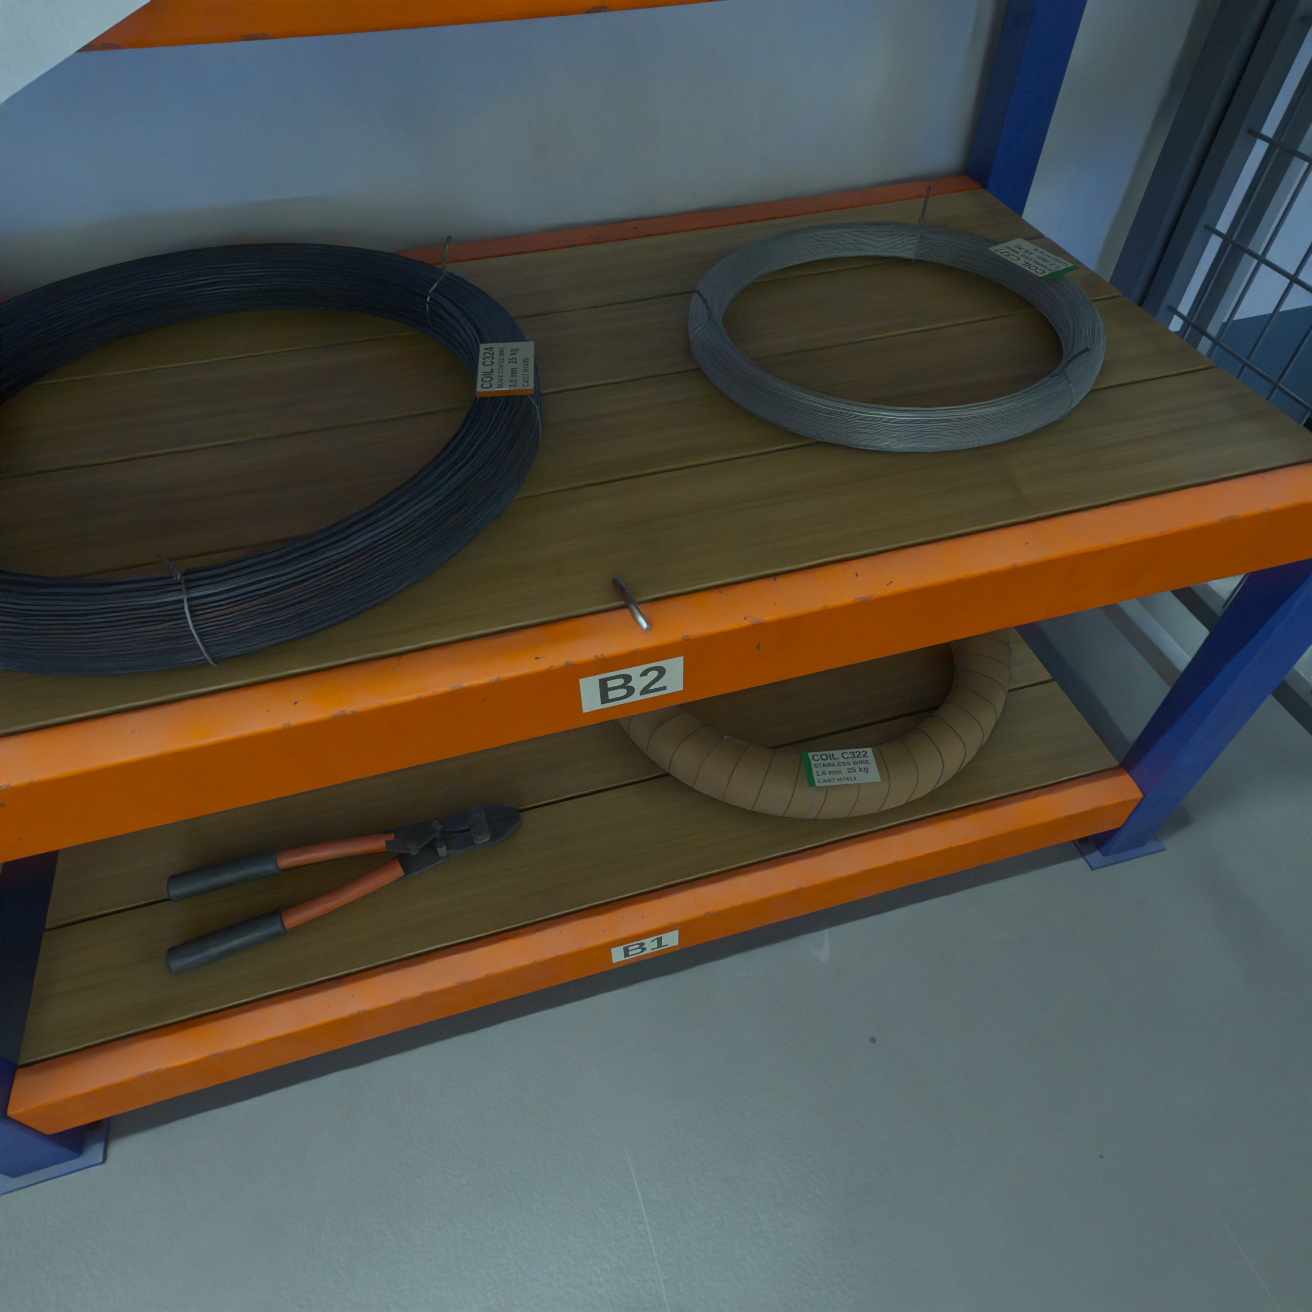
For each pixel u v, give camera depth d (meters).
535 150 0.932
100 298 0.774
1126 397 0.738
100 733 0.522
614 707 0.599
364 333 0.822
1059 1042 0.940
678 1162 0.869
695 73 0.922
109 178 0.852
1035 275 0.824
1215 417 0.717
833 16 0.921
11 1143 0.811
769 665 0.613
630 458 0.693
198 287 0.804
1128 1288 0.804
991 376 0.763
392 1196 0.854
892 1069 0.923
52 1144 0.838
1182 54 1.056
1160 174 1.098
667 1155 0.873
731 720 1.048
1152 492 0.659
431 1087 0.916
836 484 0.668
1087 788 0.982
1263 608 0.780
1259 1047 0.937
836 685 1.082
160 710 0.533
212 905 0.901
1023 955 1.001
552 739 1.032
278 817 0.967
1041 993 0.973
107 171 0.847
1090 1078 0.917
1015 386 0.752
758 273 0.867
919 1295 0.800
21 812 0.516
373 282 0.794
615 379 0.768
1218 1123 0.890
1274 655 0.805
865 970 0.991
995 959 0.998
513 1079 0.920
